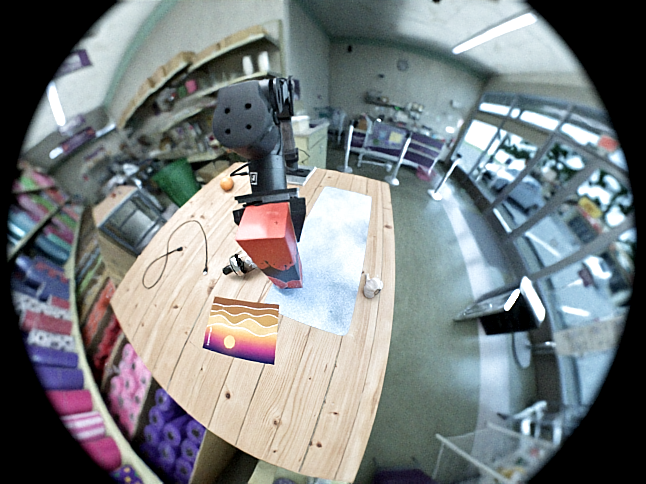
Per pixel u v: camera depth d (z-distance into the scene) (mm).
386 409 606
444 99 2185
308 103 2371
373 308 322
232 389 192
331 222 484
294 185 624
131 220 1704
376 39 1567
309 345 270
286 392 205
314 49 1545
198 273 352
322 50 1781
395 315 1049
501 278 1185
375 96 2790
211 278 347
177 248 386
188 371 193
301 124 1182
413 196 2123
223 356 234
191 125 1466
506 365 559
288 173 650
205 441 134
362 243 435
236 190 609
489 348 726
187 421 185
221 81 969
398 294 1161
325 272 375
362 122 2523
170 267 352
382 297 338
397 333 958
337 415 177
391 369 791
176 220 490
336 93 3124
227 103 82
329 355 258
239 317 294
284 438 140
